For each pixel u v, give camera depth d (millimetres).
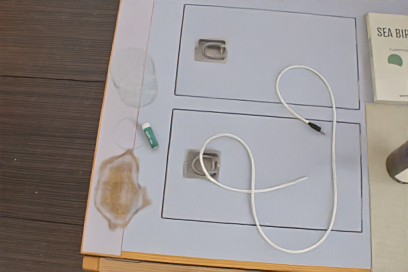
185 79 873
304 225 787
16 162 1225
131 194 805
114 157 824
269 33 904
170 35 903
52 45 1337
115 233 783
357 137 837
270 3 926
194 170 820
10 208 1186
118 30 907
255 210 796
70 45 1337
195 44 896
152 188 808
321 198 802
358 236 780
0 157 1230
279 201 800
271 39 900
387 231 781
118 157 824
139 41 898
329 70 879
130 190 807
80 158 1229
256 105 856
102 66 1314
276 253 772
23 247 1154
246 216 792
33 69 1313
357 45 897
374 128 840
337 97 862
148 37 902
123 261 791
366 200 800
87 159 1228
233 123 845
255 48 894
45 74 1307
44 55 1327
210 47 910
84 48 1333
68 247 1155
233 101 859
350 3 928
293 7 924
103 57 1323
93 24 1358
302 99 860
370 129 840
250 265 766
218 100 860
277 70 879
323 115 850
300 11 921
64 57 1324
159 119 848
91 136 1249
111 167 819
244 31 906
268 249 775
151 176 815
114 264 790
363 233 782
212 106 856
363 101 859
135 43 897
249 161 823
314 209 796
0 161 1226
